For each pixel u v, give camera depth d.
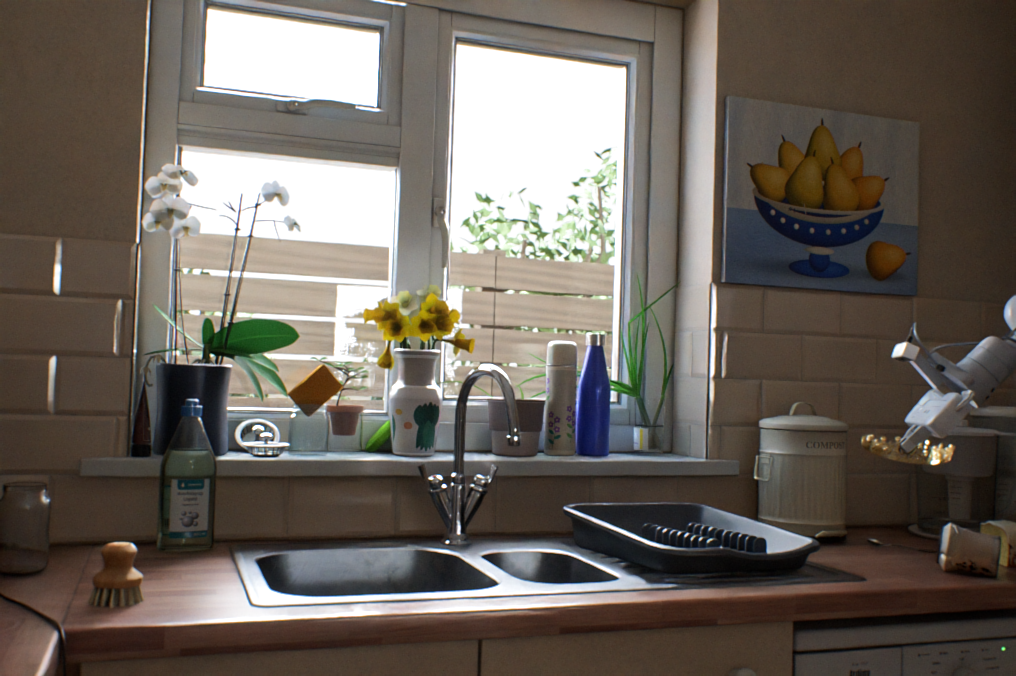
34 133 1.706
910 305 2.297
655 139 2.269
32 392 1.686
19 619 1.194
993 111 2.405
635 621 1.393
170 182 1.796
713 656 1.455
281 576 1.675
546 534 1.979
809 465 1.987
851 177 2.239
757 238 2.153
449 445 2.088
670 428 2.260
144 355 1.894
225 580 1.451
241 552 1.665
